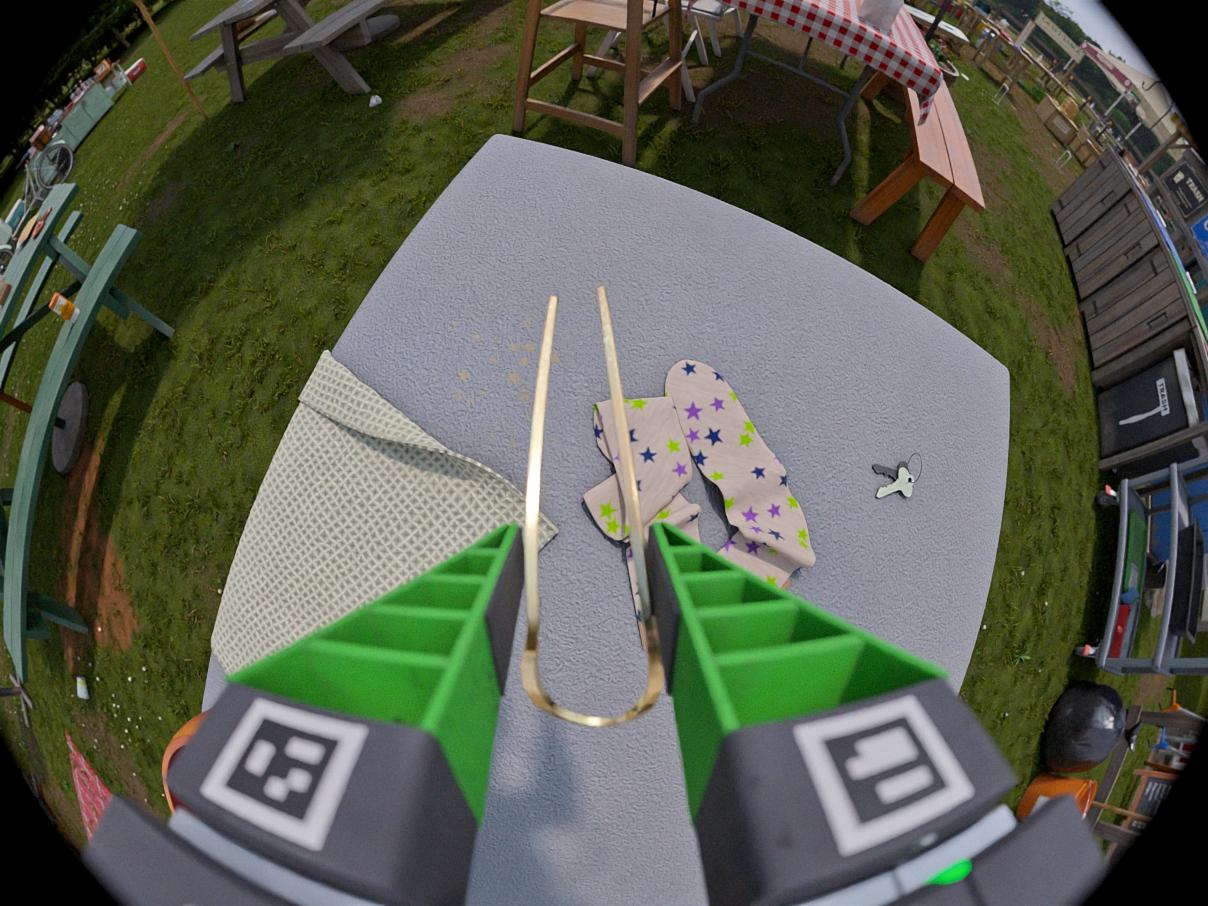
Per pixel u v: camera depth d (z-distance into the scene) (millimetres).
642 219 430
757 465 360
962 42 2287
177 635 905
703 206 440
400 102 1464
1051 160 2083
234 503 1026
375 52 1615
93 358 1109
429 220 419
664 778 303
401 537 339
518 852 276
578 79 1511
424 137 1396
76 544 903
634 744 310
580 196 434
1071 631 1022
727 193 1373
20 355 1052
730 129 1478
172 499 1013
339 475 347
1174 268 584
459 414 369
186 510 1010
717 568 91
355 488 345
